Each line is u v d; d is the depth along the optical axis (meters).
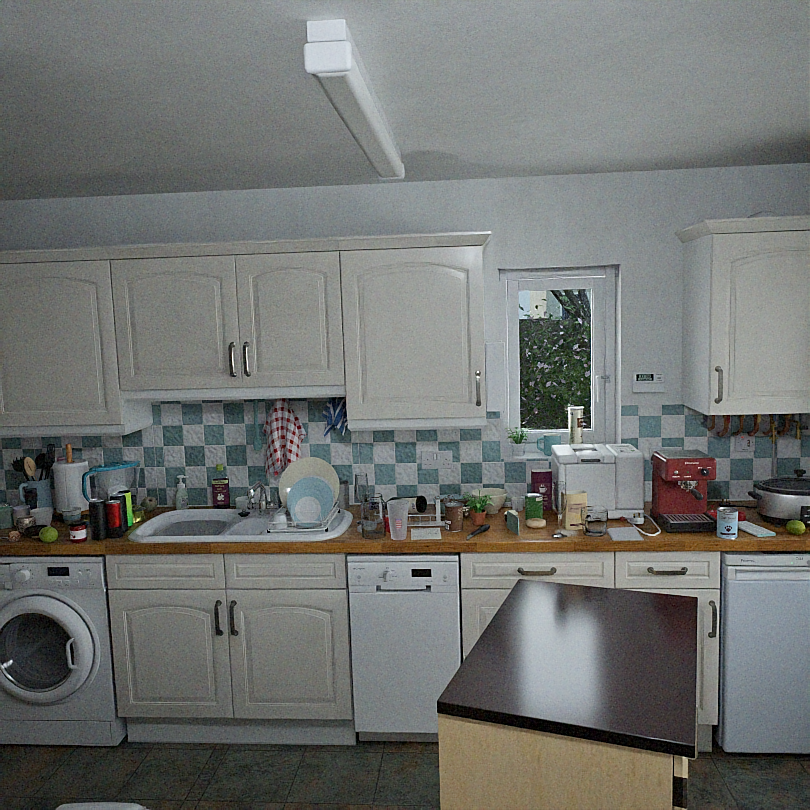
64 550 3.057
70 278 3.231
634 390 3.379
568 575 2.925
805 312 2.924
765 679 2.909
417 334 3.136
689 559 2.875
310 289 3.150
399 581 2.969
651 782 1.712
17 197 3.462
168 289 3.199
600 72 1.902
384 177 2.714
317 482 3.186
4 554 3.081
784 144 2.840
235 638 3.064
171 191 3.427
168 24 1.510
